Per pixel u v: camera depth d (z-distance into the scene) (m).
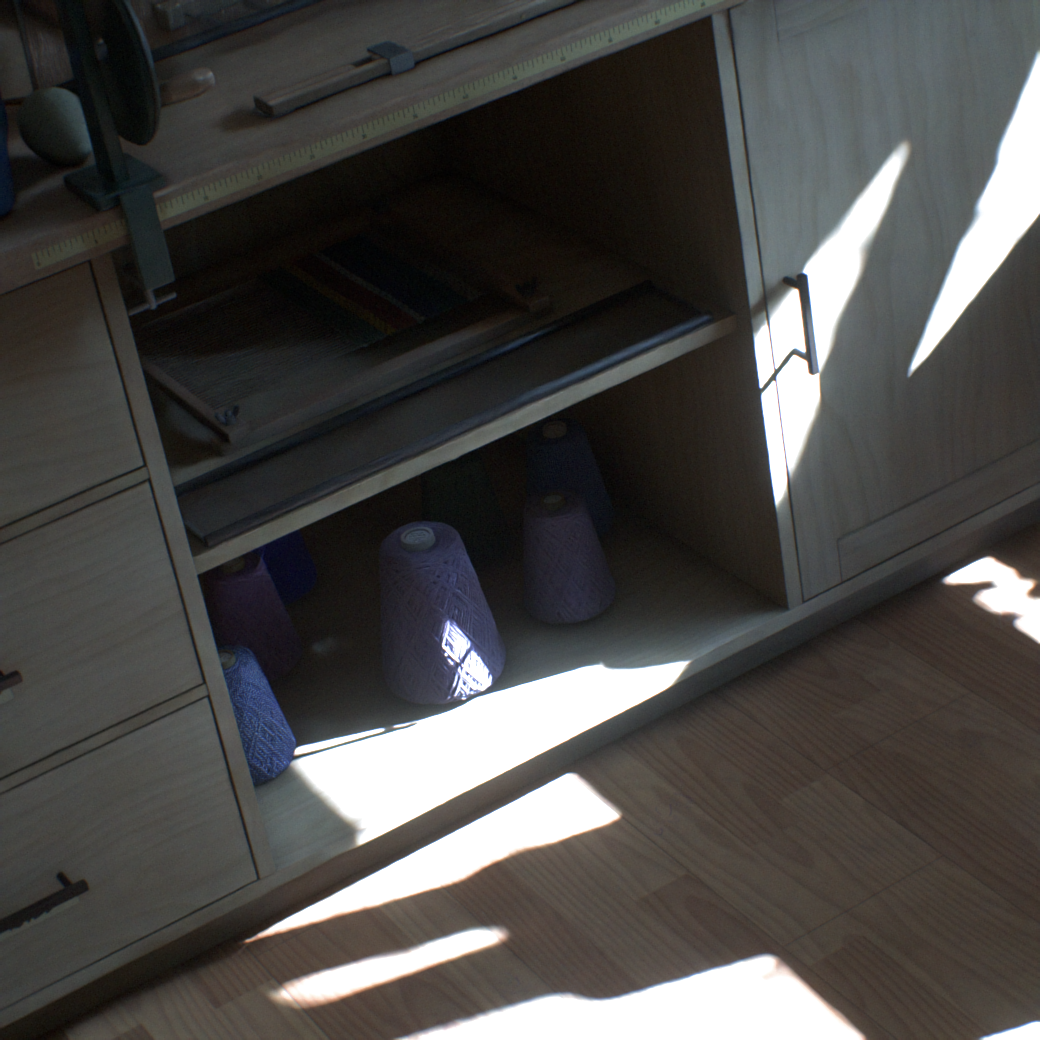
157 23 2.450
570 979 2.421
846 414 2.668
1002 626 2.788
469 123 2.901
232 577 2.709
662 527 2.897
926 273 2.654
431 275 2.683
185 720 2.365
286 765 2.612
